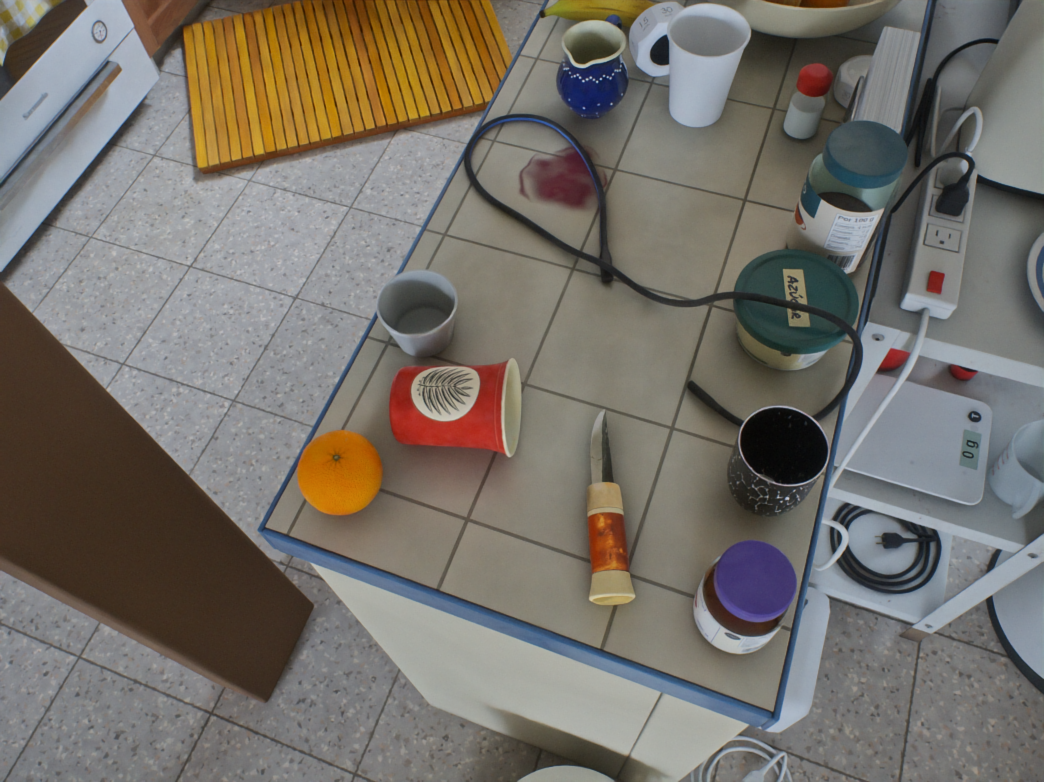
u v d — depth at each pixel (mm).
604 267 884
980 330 872
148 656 1643
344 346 1975
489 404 739
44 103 2032
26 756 1563
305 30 2490
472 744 1535
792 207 934
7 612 1700
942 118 1021
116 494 989
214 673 1355
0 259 2045
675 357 846
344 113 2310
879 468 1197
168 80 2463
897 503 1189
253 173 2263
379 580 767
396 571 752
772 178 956
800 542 747
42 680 1630
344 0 2550
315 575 1706
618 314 875
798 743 1508
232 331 2012
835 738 1509
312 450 737
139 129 2368
